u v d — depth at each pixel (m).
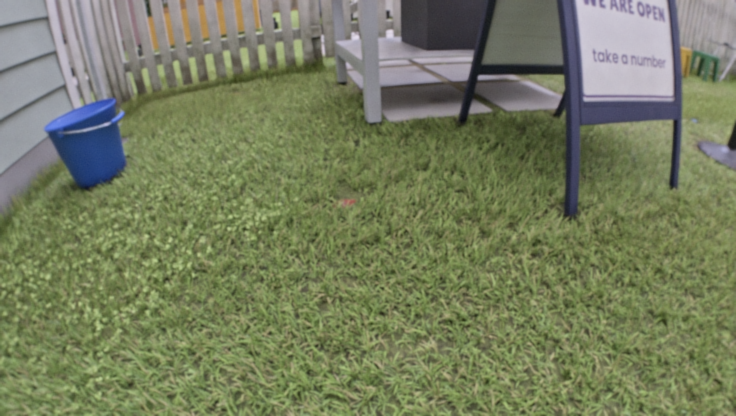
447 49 1.258
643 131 1.164
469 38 1.252
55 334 0.459
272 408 0.398
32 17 0.859
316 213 0.768
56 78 1.074
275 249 0.670
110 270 0.588
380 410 0.397
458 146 1.042
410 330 0.503
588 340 0.449
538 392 0.382
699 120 1.332
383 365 0.449
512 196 0.786
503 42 0.956
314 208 0.794
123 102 1.707
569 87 0.625
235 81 1.968
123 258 0.623
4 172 0.768
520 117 1.204
